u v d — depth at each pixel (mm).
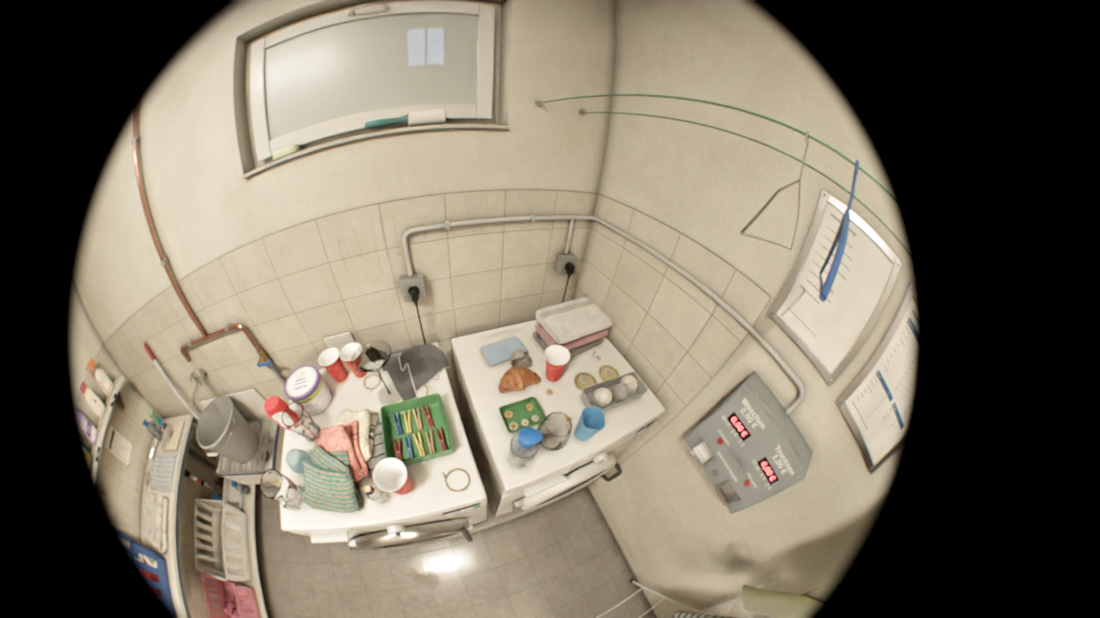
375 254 709
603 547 1062
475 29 348
